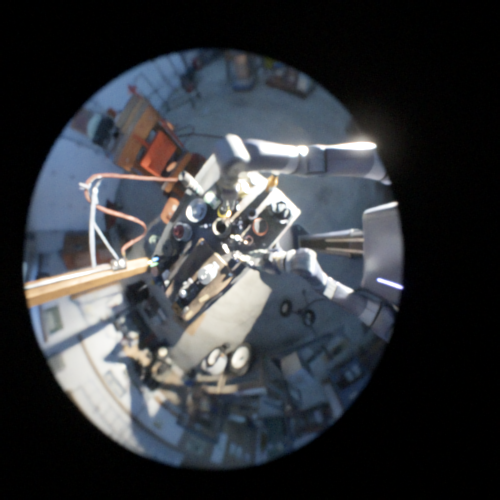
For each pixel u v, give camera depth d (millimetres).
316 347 735
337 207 734
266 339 1393
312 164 145
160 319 2185
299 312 1014
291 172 184
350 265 735
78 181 1184
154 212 1884
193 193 547
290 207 416
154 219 1906
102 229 2993
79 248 1875
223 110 999
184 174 396
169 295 793
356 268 682
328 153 105
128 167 562
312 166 148
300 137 713
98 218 2565
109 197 2517
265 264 338
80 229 2027
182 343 2218
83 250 2013
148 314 2235
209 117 1121
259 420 1678
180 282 720
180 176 405
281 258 273
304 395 1097
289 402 467
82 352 937
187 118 1263
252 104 794
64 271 1442
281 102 594
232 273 569
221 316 1640
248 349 1146
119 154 421
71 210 1402
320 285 241
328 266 911
